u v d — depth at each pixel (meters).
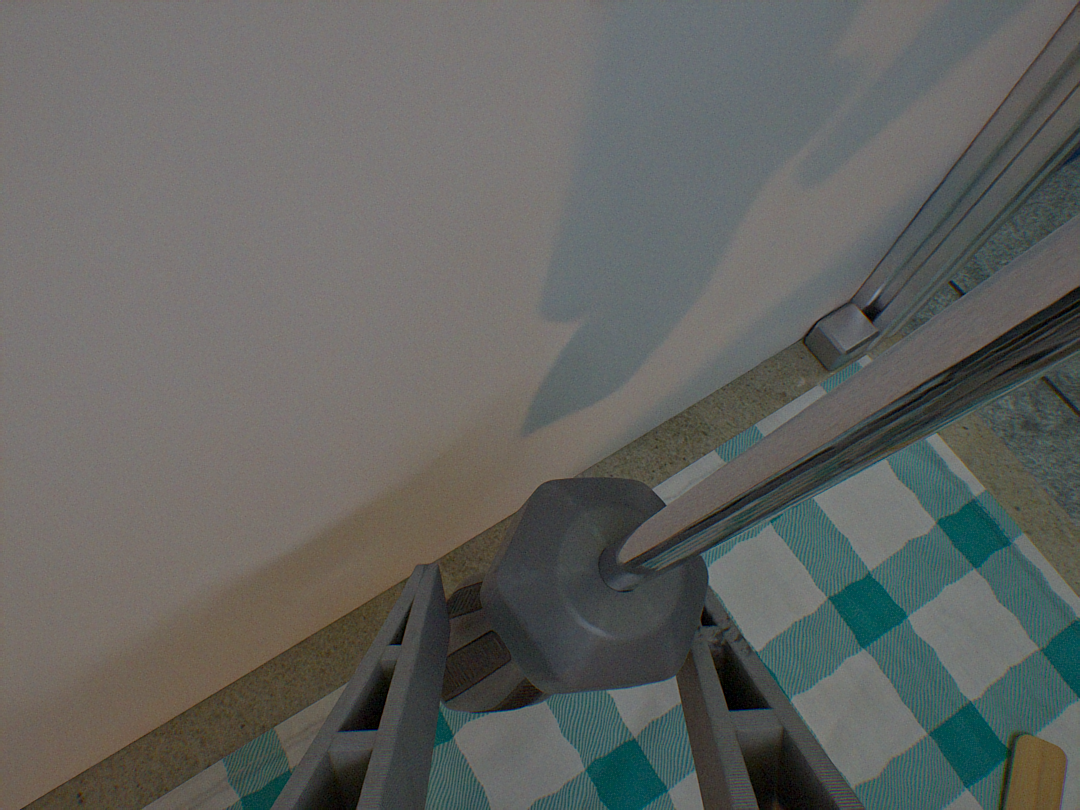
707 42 0.104
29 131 0.062
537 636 0.086
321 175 0.085
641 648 0.086
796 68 0.123
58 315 0.080
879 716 0.249
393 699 0.094
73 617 0.144
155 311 0.088
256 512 0.151
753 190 0.155
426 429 0.164
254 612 0.206
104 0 0.057
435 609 0.117
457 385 0.154
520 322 0.146
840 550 0.271
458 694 0.147
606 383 0.209
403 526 0.216
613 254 0.143
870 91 0.146
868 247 0.244
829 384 0.297
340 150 0.083
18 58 0.057
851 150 0.166
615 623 0.086
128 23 0.059
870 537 0.273
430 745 0.105
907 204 0.227
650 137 0.116
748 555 0.271
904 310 0.271
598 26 0.089
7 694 0.158
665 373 0.235
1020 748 0.242
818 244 0.211
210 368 0.103
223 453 0.124
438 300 0.122
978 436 0.288
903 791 0.240
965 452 0.286
